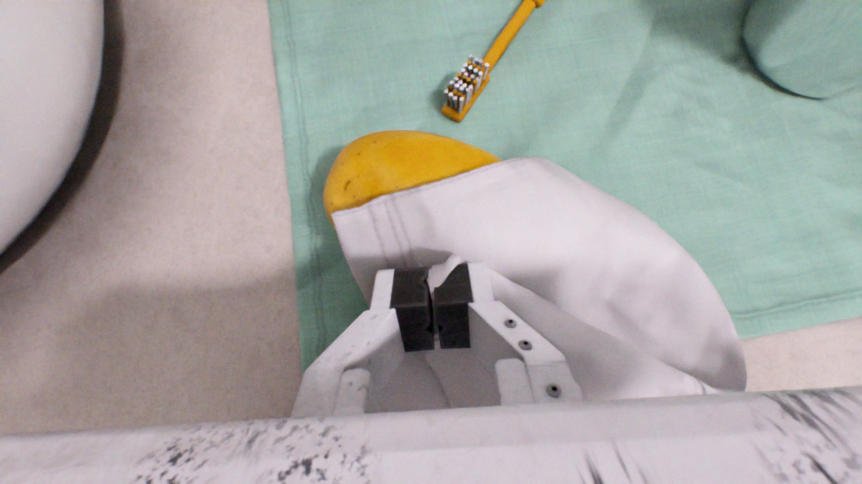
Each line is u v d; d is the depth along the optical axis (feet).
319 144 0.589
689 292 0.442
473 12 0.619
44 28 0.434
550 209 0.405
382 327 0.265
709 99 0.557
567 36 0.597
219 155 0.601
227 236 0.571
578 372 0.396
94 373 0.542
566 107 0.572
